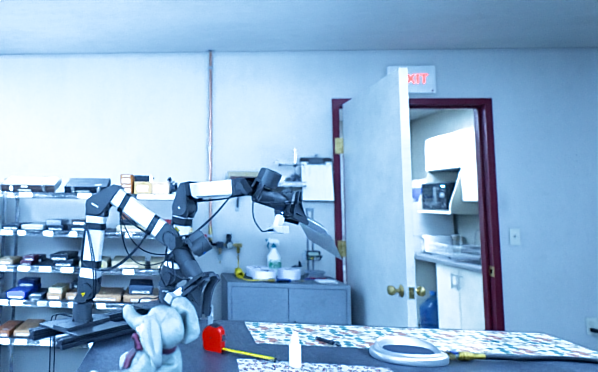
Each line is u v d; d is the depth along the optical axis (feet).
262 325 5.714
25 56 12.707
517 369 4.306
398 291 8.352
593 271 10.955
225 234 11.786
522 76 11.510
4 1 9.349
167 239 4.971
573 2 8.958
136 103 12.309
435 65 11.720
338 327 5.680
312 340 5.112
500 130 11.436
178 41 11.481
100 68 12.487
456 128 17.894
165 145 12.136
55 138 12.415
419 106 11.809
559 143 11.287
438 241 16.923
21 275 12.149
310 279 10.782
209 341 4.700
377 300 9.473
